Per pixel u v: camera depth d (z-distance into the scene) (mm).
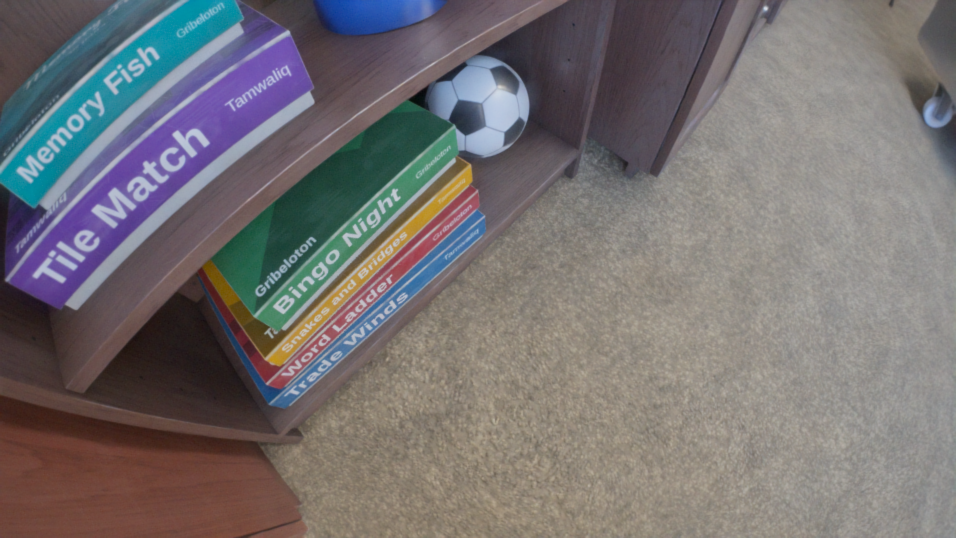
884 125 826
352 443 567
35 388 162
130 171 202
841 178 738
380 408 592
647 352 603
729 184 745
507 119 576
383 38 327
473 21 330
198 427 338
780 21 1081
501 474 535
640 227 710
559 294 661
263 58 229
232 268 372
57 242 180
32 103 161
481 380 604
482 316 653
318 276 398
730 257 668
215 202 252
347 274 433
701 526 463
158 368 342
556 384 593
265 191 257
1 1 158
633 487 507
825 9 1172
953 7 560
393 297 526
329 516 513
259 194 255
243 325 411
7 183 141
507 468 539
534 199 738
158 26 180
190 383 385
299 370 464
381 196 409
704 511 474
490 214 639
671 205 728
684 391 567
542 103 671
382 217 433
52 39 224
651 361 595
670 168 771
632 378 586
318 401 528
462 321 651
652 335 615
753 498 469
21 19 185
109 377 252
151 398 292
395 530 502
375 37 329
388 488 533
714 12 388
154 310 232
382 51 316
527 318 646
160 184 226
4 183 139
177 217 249
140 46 178
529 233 719
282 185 267
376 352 630
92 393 217
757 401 542
